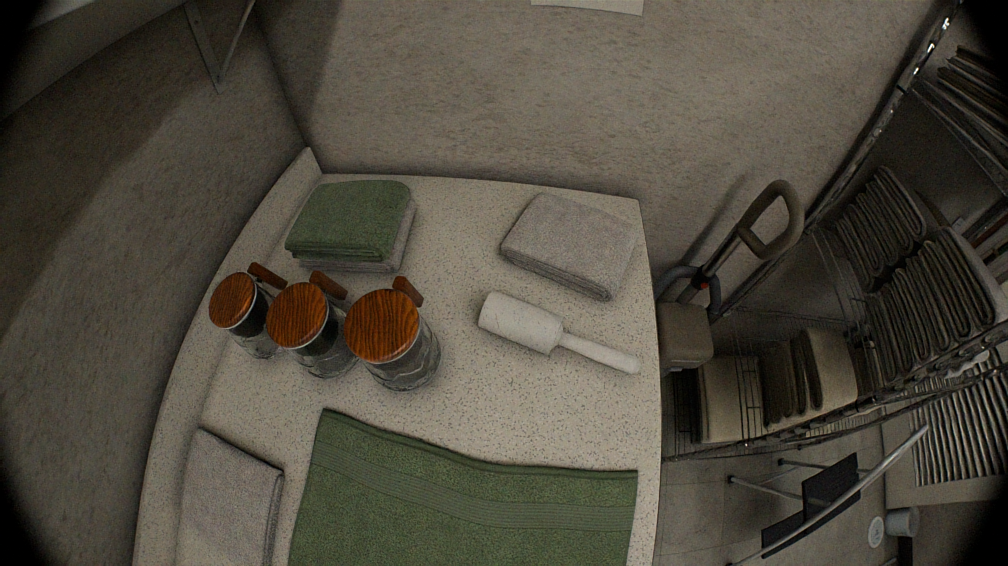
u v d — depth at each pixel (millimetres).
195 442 307
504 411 393
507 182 624
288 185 549
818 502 519
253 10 322
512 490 335
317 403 388
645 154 536
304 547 273
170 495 247
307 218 455
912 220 252
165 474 250
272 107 475
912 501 507
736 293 838
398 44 419
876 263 351
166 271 313
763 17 262
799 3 212
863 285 391
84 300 165
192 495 261
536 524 313
